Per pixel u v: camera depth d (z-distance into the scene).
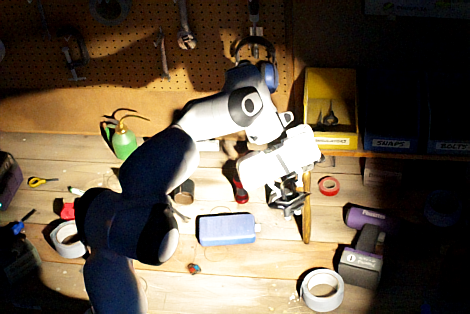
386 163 2.242
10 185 2.324
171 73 2.286
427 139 2.067
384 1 1.993
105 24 2.114
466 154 2.064
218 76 2.269
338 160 2.375
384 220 2.099
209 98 1.686
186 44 2.181
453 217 2.115
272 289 2.030
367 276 1.966
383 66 2.184
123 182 1.422
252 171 1.769
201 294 2.036
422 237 2.071
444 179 2.278
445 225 2.134
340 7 2.066
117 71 2.309
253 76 1.710
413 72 2.164
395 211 2.201
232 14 2.107
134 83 2.333
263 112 1.723
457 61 2.129
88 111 2.474
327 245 2.128
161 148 1.442
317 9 2.081
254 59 2.206
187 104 1.728
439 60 2.136
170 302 2.024
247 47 2.180
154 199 1.403
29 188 2.383
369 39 2.125
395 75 2.183
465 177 2.261
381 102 2.249
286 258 2.105
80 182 2.387
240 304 2.003
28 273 2.128
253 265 2.096
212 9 2.104
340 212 2.215
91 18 2.180
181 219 2.242
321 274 2.001
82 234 1.445
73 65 2.282
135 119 2.470
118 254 1.446
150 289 2.060
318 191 2.283
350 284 2.015
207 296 2.030
